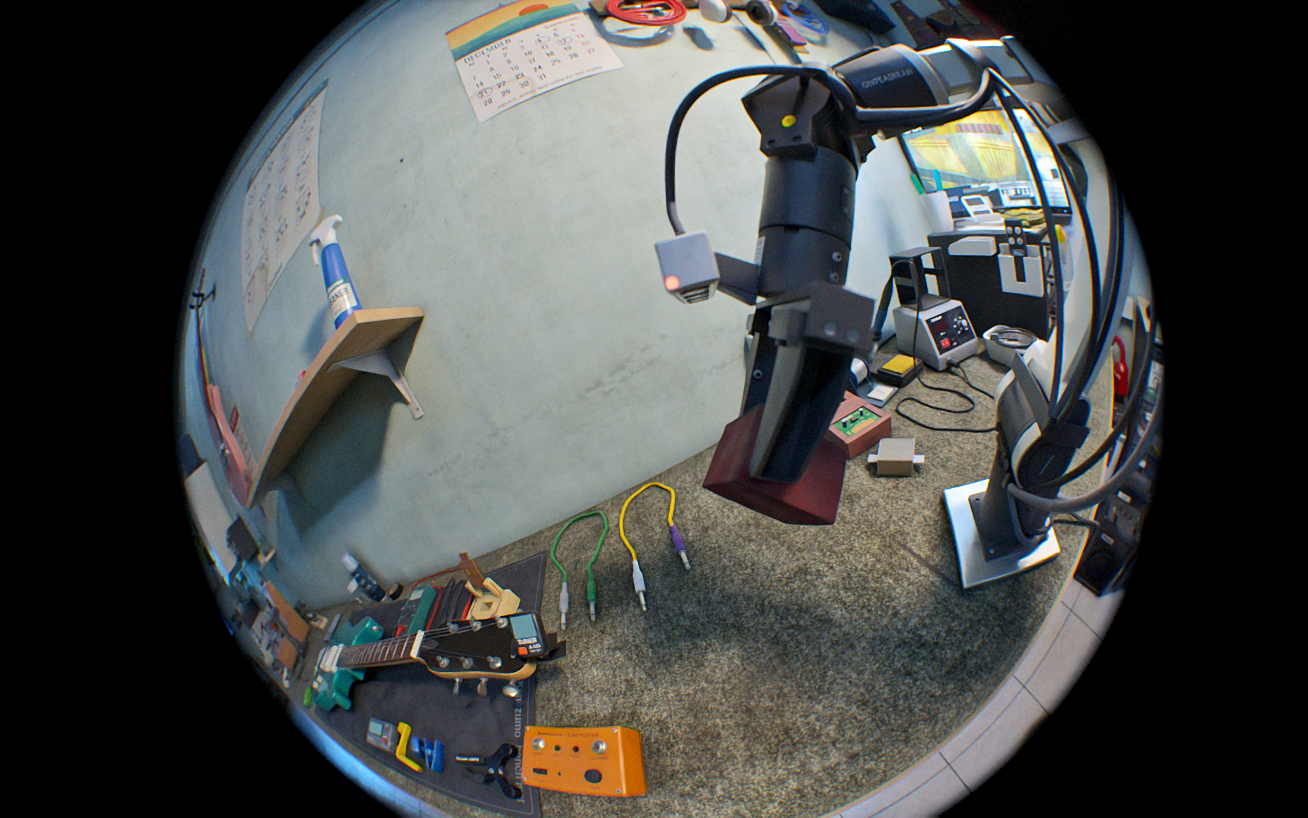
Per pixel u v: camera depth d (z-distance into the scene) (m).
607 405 0.540
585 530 0.521
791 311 0.108
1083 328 0.056
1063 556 0.075
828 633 0.205
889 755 0.064
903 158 0.519
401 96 0.238
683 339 0.538
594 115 0.385
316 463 0.401
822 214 0.126
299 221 0.237
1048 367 0.099
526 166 0.391
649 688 0.220
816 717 0.134
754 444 0.166
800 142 0.112
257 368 0.268
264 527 0.325
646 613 0.317
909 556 0.224
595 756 0.127
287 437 0.258
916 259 0.471
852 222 0.134
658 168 0.442
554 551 0.491
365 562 0.495
